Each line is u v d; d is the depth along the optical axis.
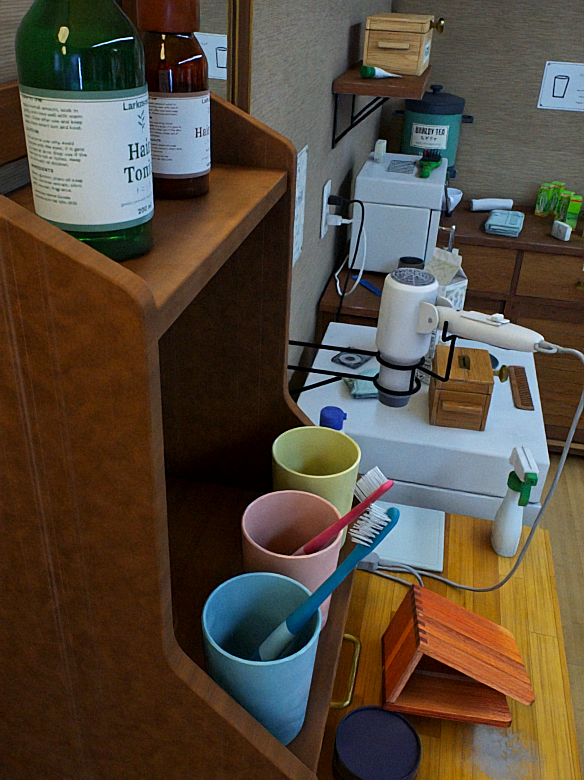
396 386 1.059
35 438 0.323
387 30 1.646
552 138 2.611
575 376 2.576
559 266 2.392
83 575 0.360
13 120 0.421
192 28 0.404
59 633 0.387
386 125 2.712
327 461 0.613
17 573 0.370
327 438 0.603
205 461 0.664
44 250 0.276
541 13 2.434
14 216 0.276
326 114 1.534
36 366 0.303
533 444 1.312
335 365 1.540
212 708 0.390
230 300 0.579
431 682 0.931
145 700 0.399
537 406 1.428
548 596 1.129
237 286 0.572
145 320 0.283
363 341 1.644
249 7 0.798
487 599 1.118
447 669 0.964
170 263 0.350
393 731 0.866
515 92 2.566
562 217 2.536
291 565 0.472
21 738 0.445
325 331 1.822
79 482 0.330
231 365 0.608
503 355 1.613
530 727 0.931
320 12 1.314
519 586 1.145
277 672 0.402
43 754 0.448
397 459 1.329
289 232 0.541
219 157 0.525
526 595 1.129
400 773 0.821
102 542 0.346
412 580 1.146
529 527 1.268
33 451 0.327
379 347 1.036
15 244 0.277
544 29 2.455
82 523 0.343
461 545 1.221
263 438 0.637
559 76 2.511
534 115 2.588
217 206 0.434
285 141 0.513
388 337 1.014
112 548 0.346
